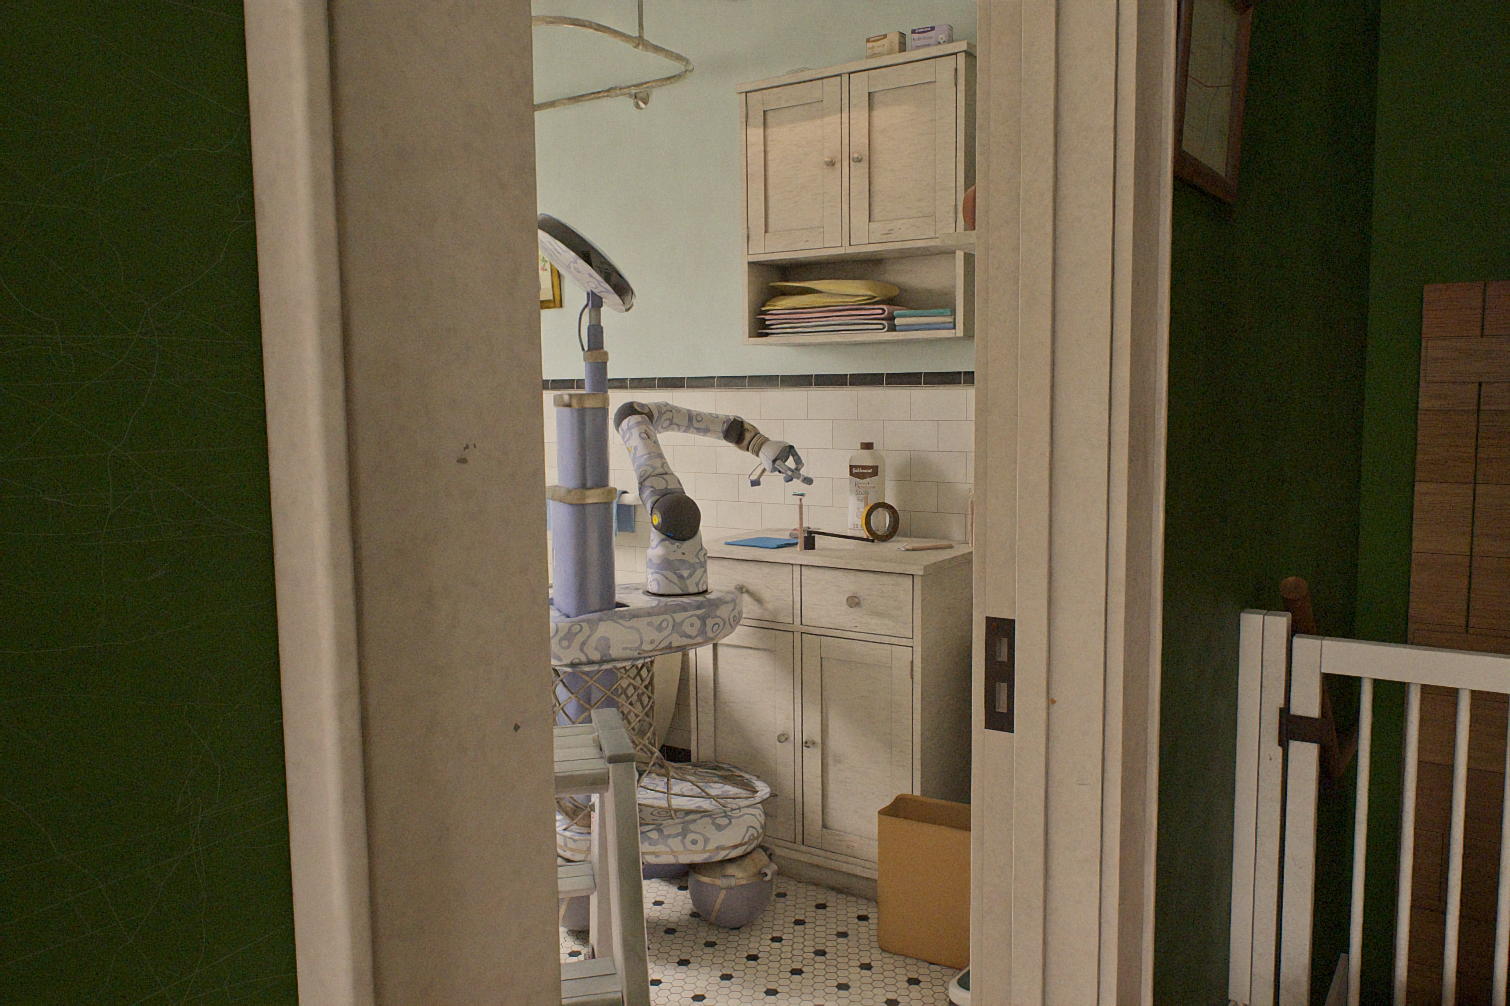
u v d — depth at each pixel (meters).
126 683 0.350
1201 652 1.566
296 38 0.356
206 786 0.373
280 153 0.364
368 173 0.391
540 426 0.465
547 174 3.568
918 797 2.487
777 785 2.763
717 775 2.752
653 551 2.541
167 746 0.361
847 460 3.064
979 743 1.283
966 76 2.595
